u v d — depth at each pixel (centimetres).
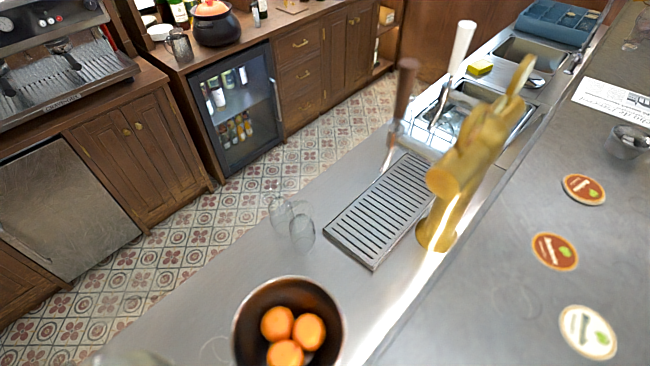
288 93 224.8
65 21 120.4
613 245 65.0
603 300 57.4
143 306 167.9
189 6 183.0
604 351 51.5
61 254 158.1
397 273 83.3
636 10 153.0
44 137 125.7
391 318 75.6
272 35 185.2
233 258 87.2
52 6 115.2
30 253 146.0
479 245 66.0
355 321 75.3
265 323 68.2
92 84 132.6
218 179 222.7
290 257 87.1
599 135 88.8
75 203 150.6
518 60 183.5
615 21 142.5
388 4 282.7
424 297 58.7
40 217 141.4
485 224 69.4
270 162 240.0
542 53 172.8
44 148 129.0
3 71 116.3
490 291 59.3
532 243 65.7
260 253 88.1
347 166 110.2
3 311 150.5
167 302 79.2
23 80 130.9
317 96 251.1
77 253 164.6
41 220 142.4
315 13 201.0
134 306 167.9
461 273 61.9
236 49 172.1
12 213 131.8
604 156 83.0
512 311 56.7
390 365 51.4
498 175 105.9
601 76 110.3
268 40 189.1
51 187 138.7
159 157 173.9
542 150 85.0
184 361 70.1
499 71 151.5
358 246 86.5
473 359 51.6
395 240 87.6
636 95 101.1
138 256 188.3
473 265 63.0
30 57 123.5
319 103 257.8
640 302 56.8
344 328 64.2
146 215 187.2
